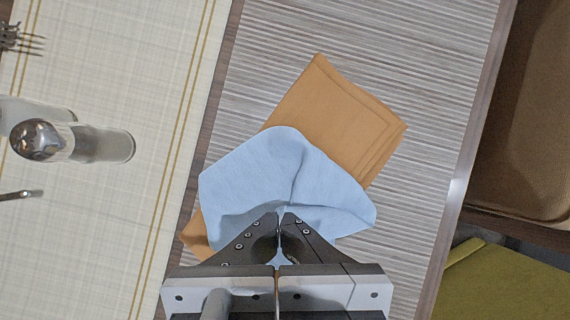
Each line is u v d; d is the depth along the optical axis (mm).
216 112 232
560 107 235
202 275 78
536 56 274
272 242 127
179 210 233
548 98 249
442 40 232
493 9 232
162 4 227
